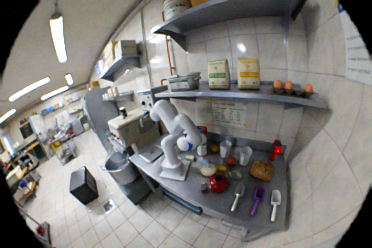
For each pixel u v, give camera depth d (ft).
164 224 3.151
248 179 1.941
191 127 1.585
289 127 2.005
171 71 3.228
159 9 2.414
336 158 0.463
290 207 1.110
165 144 2.089
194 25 2.072
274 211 1.067
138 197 3.869
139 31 3.300
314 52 0.864
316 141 1.012
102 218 2.911
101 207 3.479
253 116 2.510
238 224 1.335
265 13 1.159
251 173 1.987
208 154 2.951
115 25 3.571
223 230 2.670
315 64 0.941
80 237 1.459
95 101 5.946
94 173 5.799
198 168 2.528
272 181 1.692
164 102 1.704
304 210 0.682
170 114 1.674
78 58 4.932
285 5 0.677
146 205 4.008
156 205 4.031
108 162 3.910
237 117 2.765
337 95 0.518
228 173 2.225
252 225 1.104
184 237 2.604
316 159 0.904
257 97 1.258
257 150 2.690
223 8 1.284
